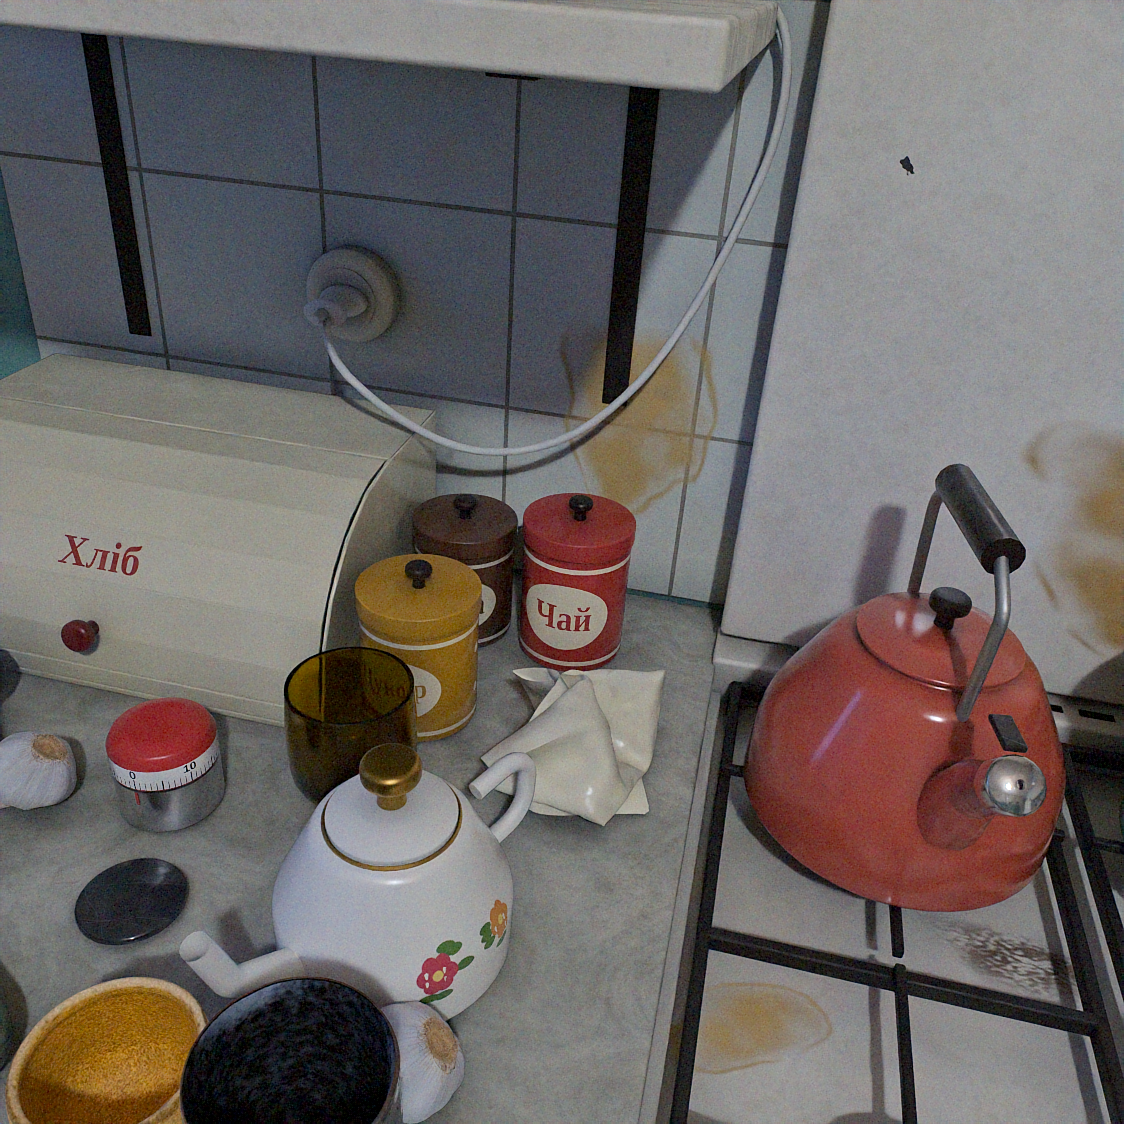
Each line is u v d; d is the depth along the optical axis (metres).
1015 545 0.517
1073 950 0.587
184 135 0.756
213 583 0.671
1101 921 0.613
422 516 0.758
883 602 0.623
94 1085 0.446
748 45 0.416
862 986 0.586
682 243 0.715
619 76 0.334
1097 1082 0.544
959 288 0.640
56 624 0.694
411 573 0.652
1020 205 0.611
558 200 0.719
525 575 0.749
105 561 0.683
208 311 0.825
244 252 0.792
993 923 0.632
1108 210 0.602
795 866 0.662
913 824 0.561
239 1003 0.402
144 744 0.579
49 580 0.690
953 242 0.628
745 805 0.707
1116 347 0.636
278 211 0.769
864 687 0.577
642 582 0.861
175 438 0.732
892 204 0.626
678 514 0.822
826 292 0.659
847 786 0.575
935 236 0.629
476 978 0.504
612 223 0.719
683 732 0.715
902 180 0.618
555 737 0.603
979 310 0.643
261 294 0.807
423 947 0.478
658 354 0.719
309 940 0.483
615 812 0.625
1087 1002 0.555
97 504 0.694
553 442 0.753
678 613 0.847
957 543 0.719
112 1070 0.451
